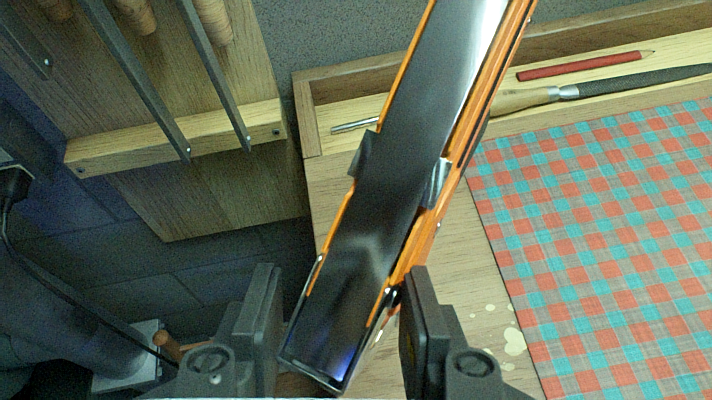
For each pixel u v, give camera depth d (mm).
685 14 596
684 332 387
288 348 137
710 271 410
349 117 609
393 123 135
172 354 771
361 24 563
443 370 117
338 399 392
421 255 170
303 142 537
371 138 136
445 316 138
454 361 114
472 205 471
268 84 590
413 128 133
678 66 586
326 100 620
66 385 1187
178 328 1240
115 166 612
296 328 137
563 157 486
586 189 464
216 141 603
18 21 384
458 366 112
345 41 580
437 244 454
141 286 1017
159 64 541
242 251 962
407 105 134
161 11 489
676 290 405
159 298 1078
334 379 138
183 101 591
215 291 1094
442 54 133
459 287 429
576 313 404
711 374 369
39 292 705
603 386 373
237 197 774
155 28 477
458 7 133
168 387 110
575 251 433
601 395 370
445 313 140
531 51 606
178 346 775
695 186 453
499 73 175
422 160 132
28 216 763
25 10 467
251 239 929
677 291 405
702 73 579
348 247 135
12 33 373
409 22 572
